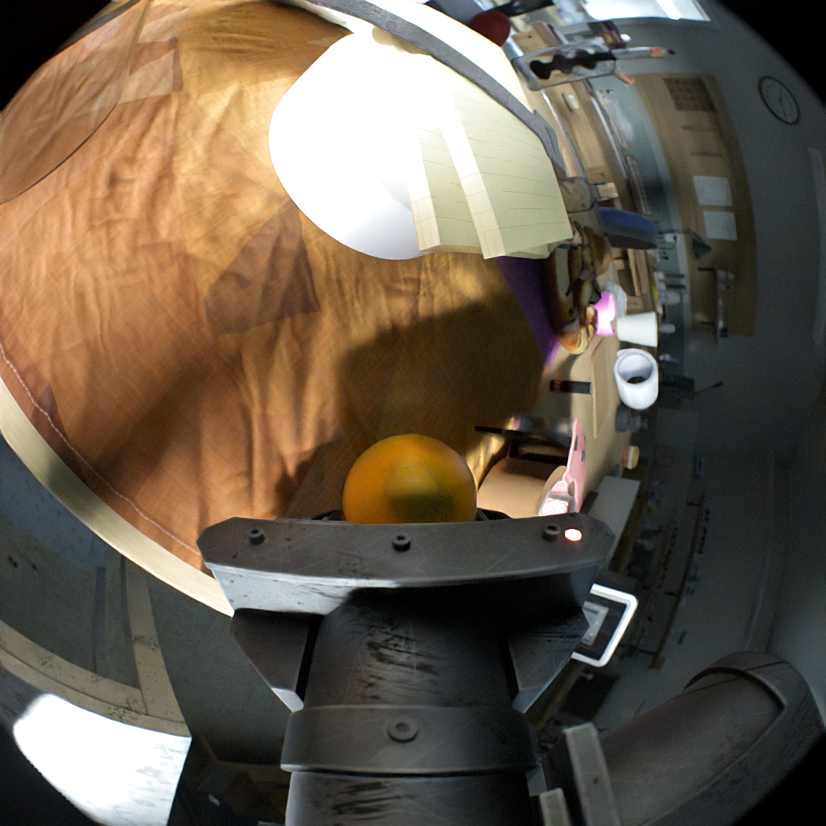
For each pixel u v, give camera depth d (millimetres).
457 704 50
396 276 181
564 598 84
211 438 120
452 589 80
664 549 2204
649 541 2391
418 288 195
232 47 66
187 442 112
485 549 75
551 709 1520
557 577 80
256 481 136
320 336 153
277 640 77
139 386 95
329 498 166
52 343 62
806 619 584
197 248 102
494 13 134
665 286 1624
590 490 566
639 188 1231
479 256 236
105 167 56
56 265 56
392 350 186
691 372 2197
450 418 230
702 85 466
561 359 375
